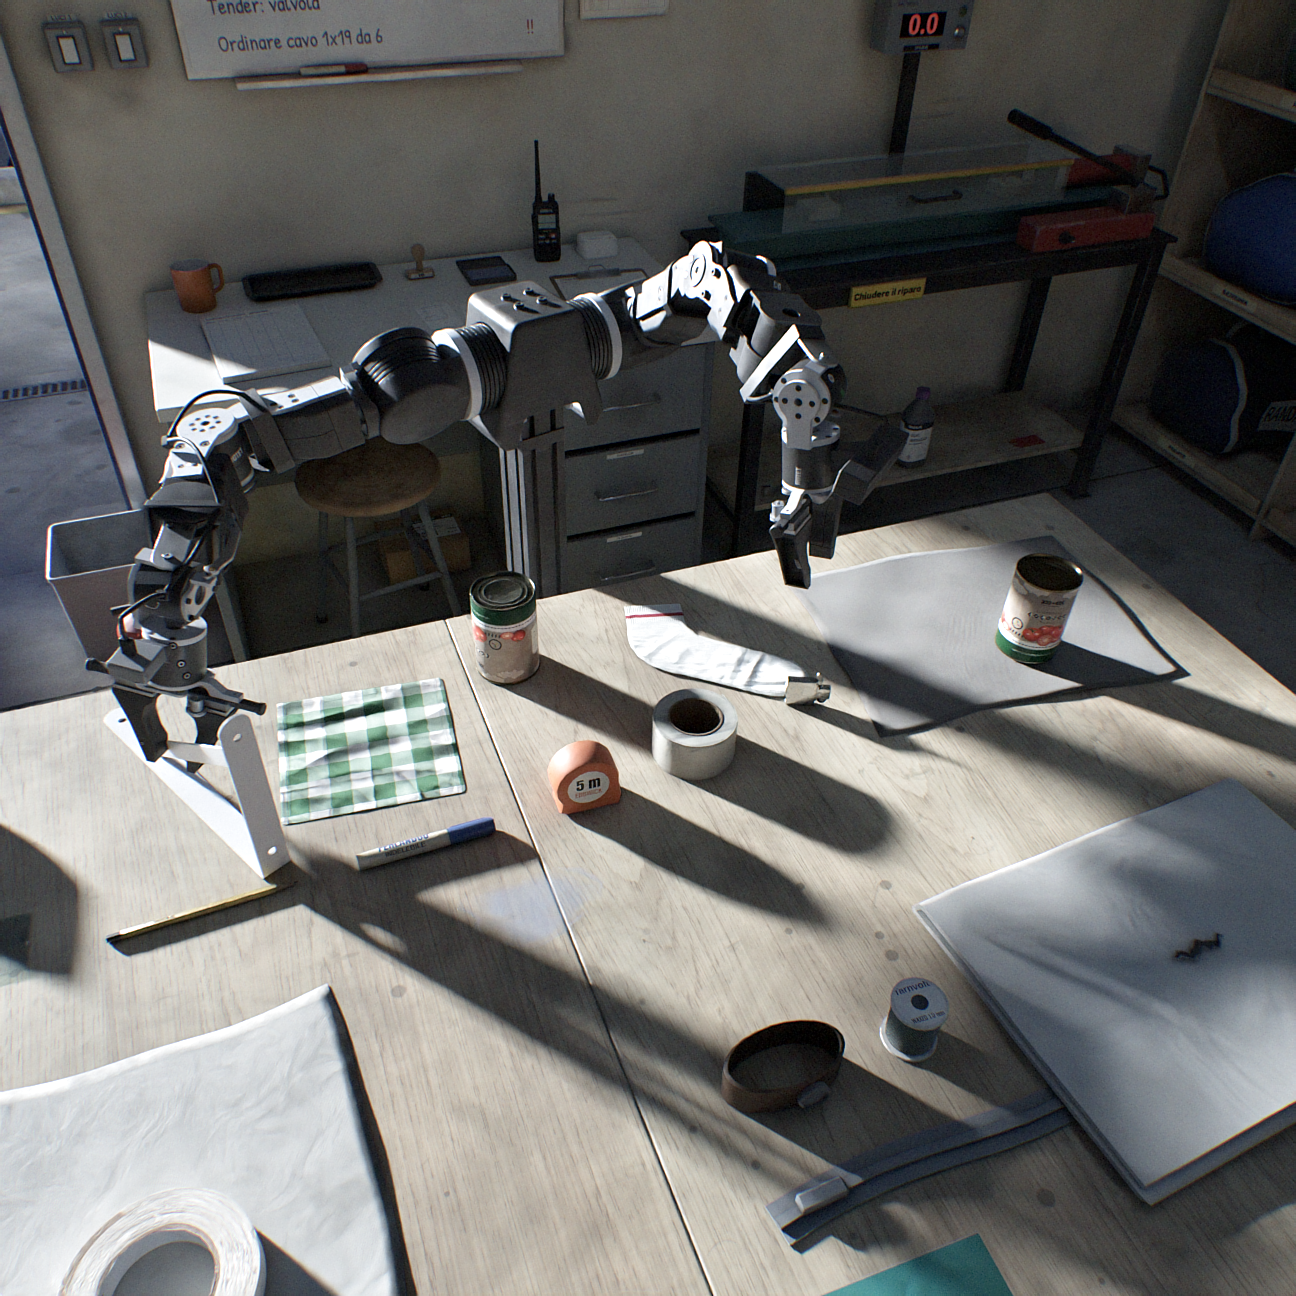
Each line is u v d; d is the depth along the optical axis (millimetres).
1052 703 1269
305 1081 897
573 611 1381
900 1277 794
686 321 1264
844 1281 792
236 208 2422
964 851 1099
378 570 2956
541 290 1292
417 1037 931
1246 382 3209
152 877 1053
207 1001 953
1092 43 2928
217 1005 951
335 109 2373
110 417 2533
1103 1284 794
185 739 1195
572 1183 841
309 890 1045
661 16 2496
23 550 2995
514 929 1017
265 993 960
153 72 2214
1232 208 3065
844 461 1060
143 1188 830
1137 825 1102
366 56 2313
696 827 1115
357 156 2446
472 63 2388
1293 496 3090
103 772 1156
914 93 2832
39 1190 828
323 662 1297
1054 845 1107
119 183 2311
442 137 2485
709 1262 800
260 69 2259
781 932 1020
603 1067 914
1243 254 3051
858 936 1019
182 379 2139
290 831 1100
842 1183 833
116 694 1069
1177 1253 812
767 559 1476
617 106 2583
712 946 1007
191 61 2207
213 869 1062
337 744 1193
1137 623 1384
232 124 2320
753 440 2742
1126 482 3386
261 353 2199
